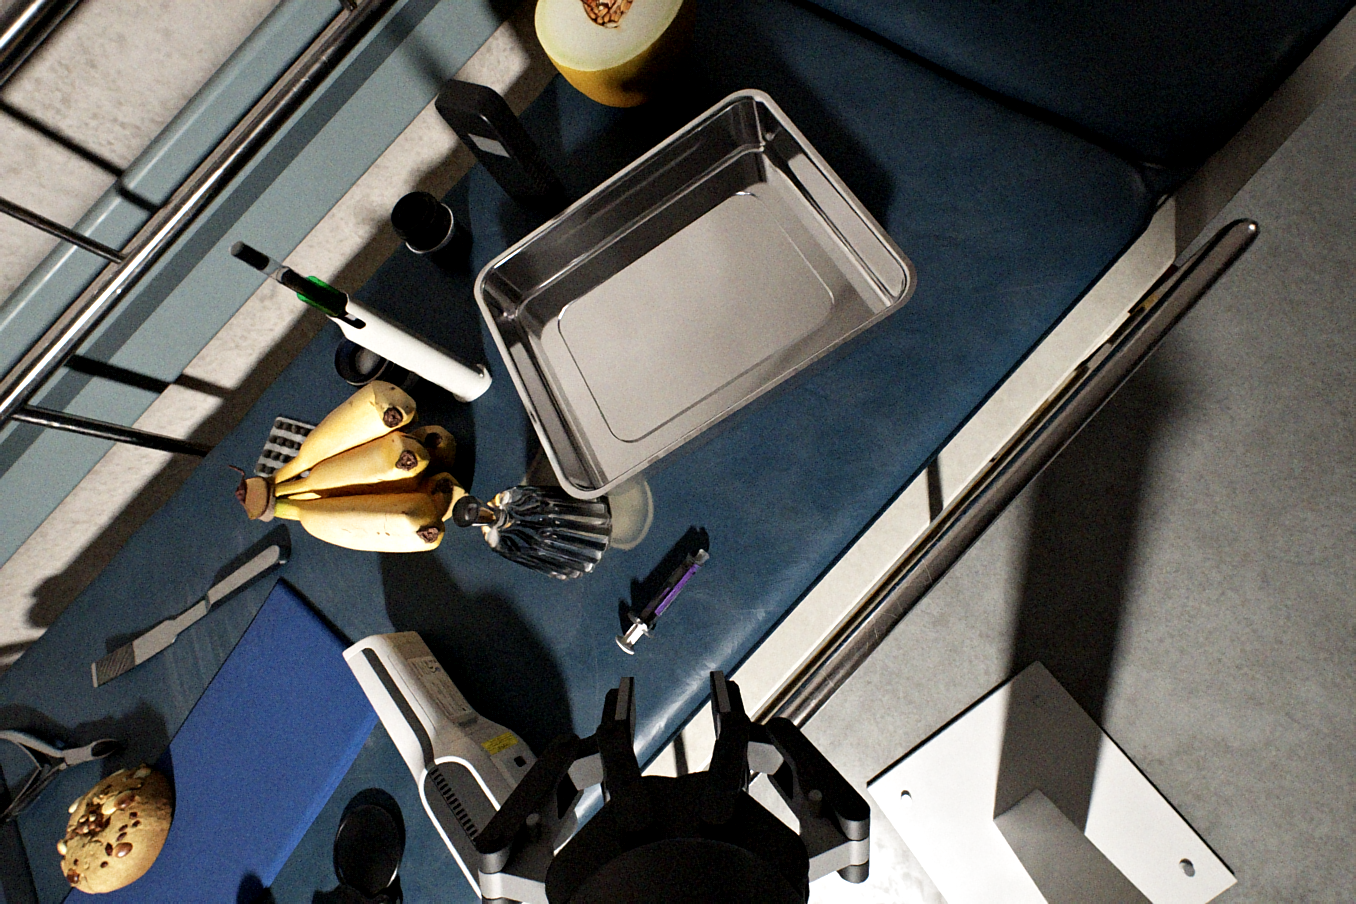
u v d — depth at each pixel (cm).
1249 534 95.7
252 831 45.3
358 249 71.7
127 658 53.0
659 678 40.0
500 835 17.5
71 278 52.4
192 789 48.0
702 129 45.1
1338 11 40.0
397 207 50.8
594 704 40.8
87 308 47.8
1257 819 86.8
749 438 42.5
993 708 98.5
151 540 57.0
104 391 60.3
